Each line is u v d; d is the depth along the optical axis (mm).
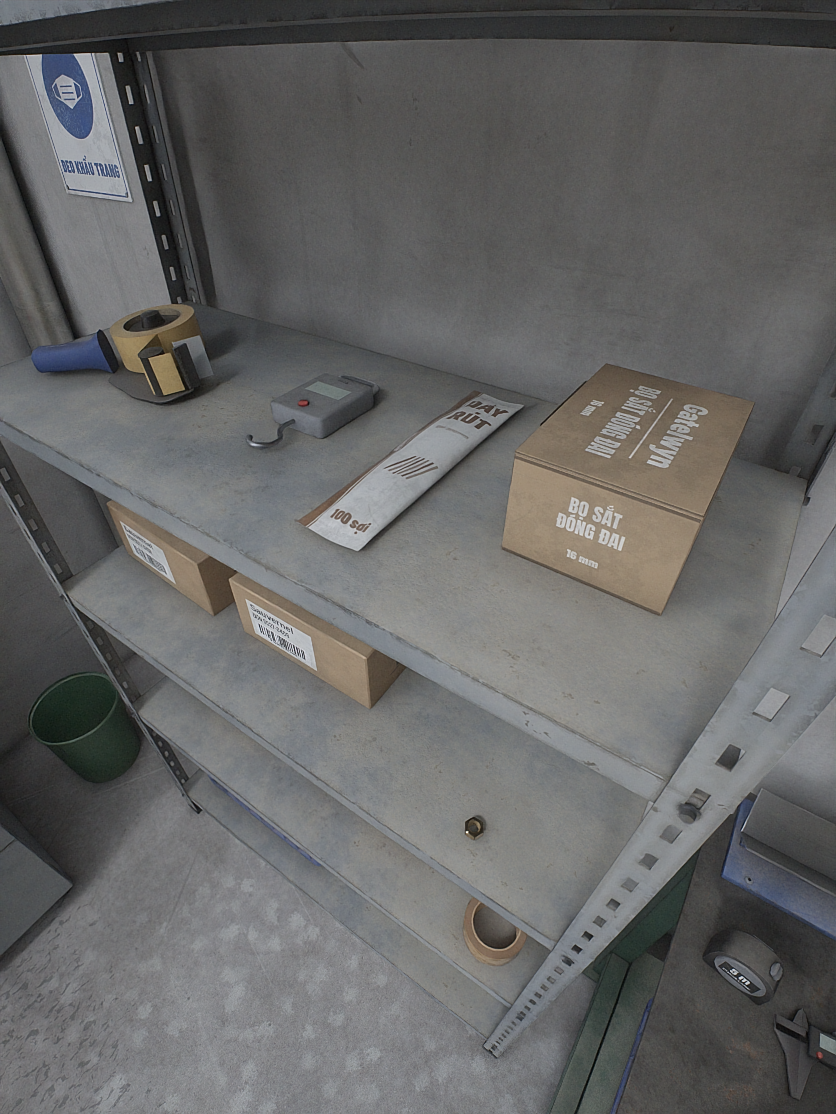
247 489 552
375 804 700
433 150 636
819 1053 536
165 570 957
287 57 667
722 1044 557
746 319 557
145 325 726
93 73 849
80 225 1095
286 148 741
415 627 422
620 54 492
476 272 693
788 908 644
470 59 562
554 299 657
